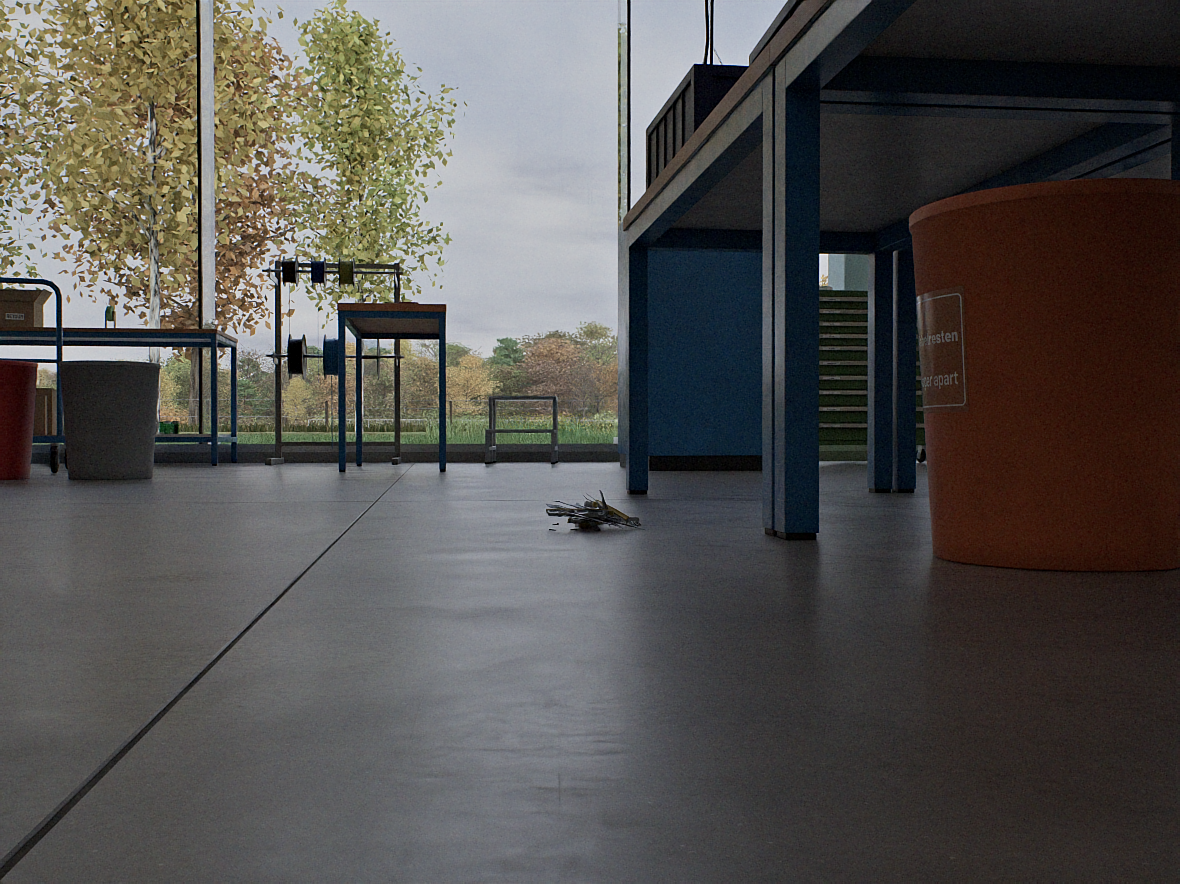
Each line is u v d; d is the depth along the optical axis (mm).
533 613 1131
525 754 627
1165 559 1495
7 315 7456
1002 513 1517
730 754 627
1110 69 1995
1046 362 1473
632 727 685
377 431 39696
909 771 595
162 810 535
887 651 929
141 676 835
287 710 730
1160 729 682
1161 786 571
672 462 6058
